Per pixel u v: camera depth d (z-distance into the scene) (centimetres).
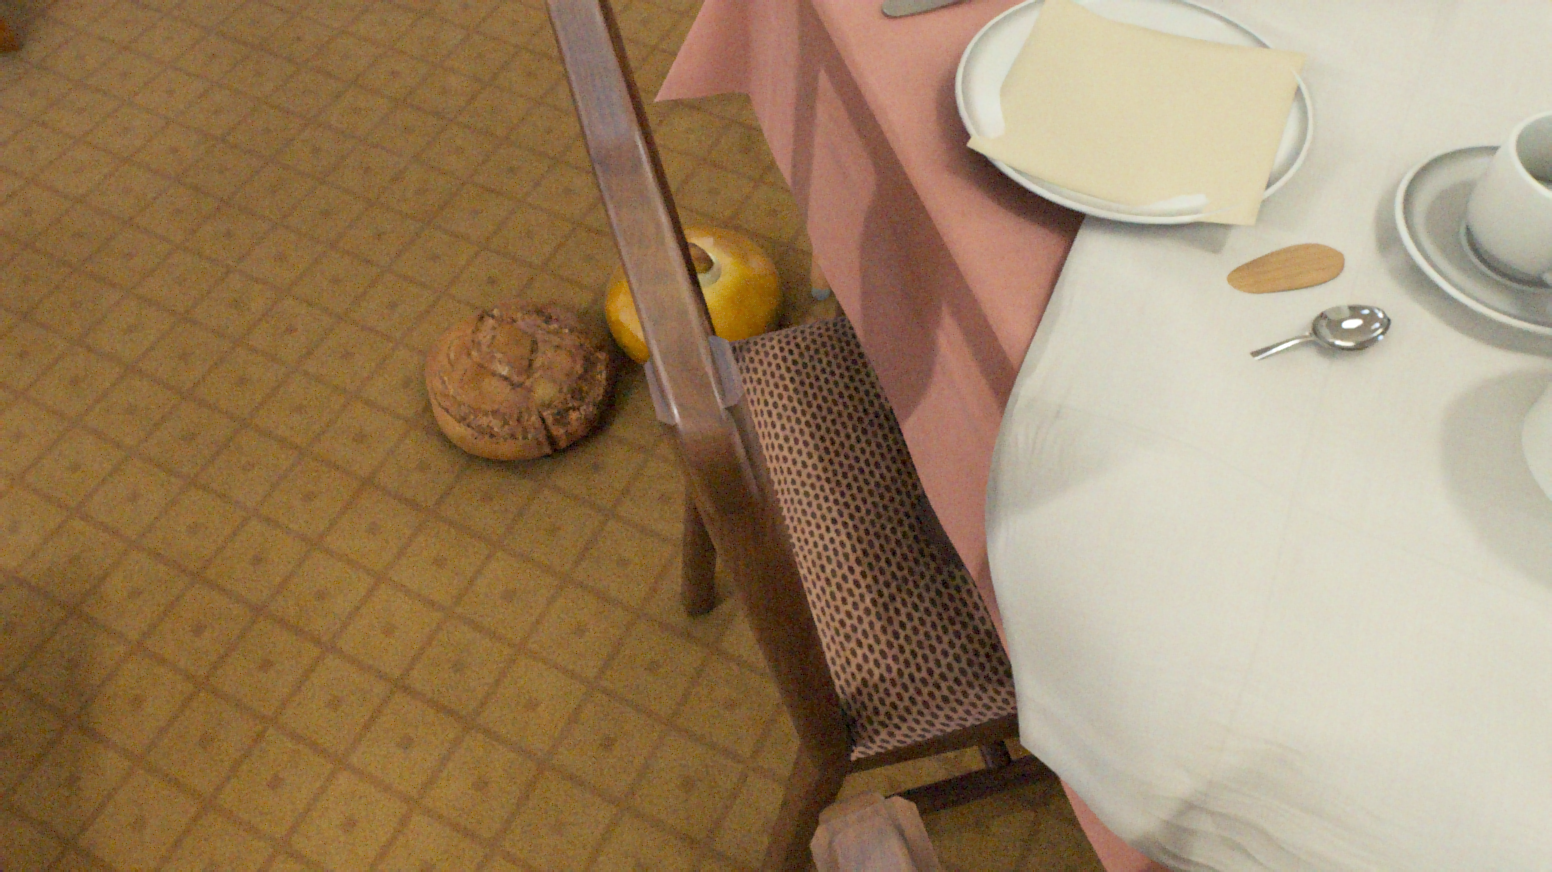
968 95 67.9
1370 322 59.9
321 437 147.1
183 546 138.4
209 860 118.2
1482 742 46.9
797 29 80.4
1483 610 51.3
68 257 164.5
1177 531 51.8
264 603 134.2
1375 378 58.4
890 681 79.1
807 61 79.9
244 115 180.9
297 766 123.5
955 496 71.2
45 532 139.6
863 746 78.1
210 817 120.6
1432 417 57.1
